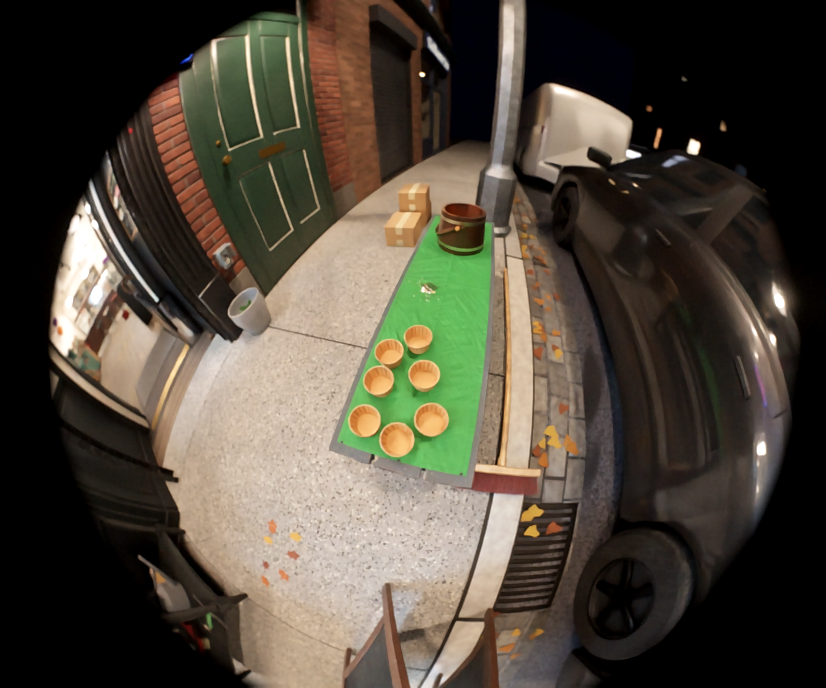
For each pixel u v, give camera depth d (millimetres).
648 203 480
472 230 721
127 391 747
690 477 214
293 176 1081
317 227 1600
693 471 212
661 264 482
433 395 512
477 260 797
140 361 971
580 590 377
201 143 287
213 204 601
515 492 627
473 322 628
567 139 1867
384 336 604
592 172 912
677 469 282
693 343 333
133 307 961
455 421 478
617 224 770
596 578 357
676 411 370
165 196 280
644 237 563
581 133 1654
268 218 1052
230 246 842
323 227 1681
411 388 522
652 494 343
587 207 1078
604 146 1613
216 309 857
